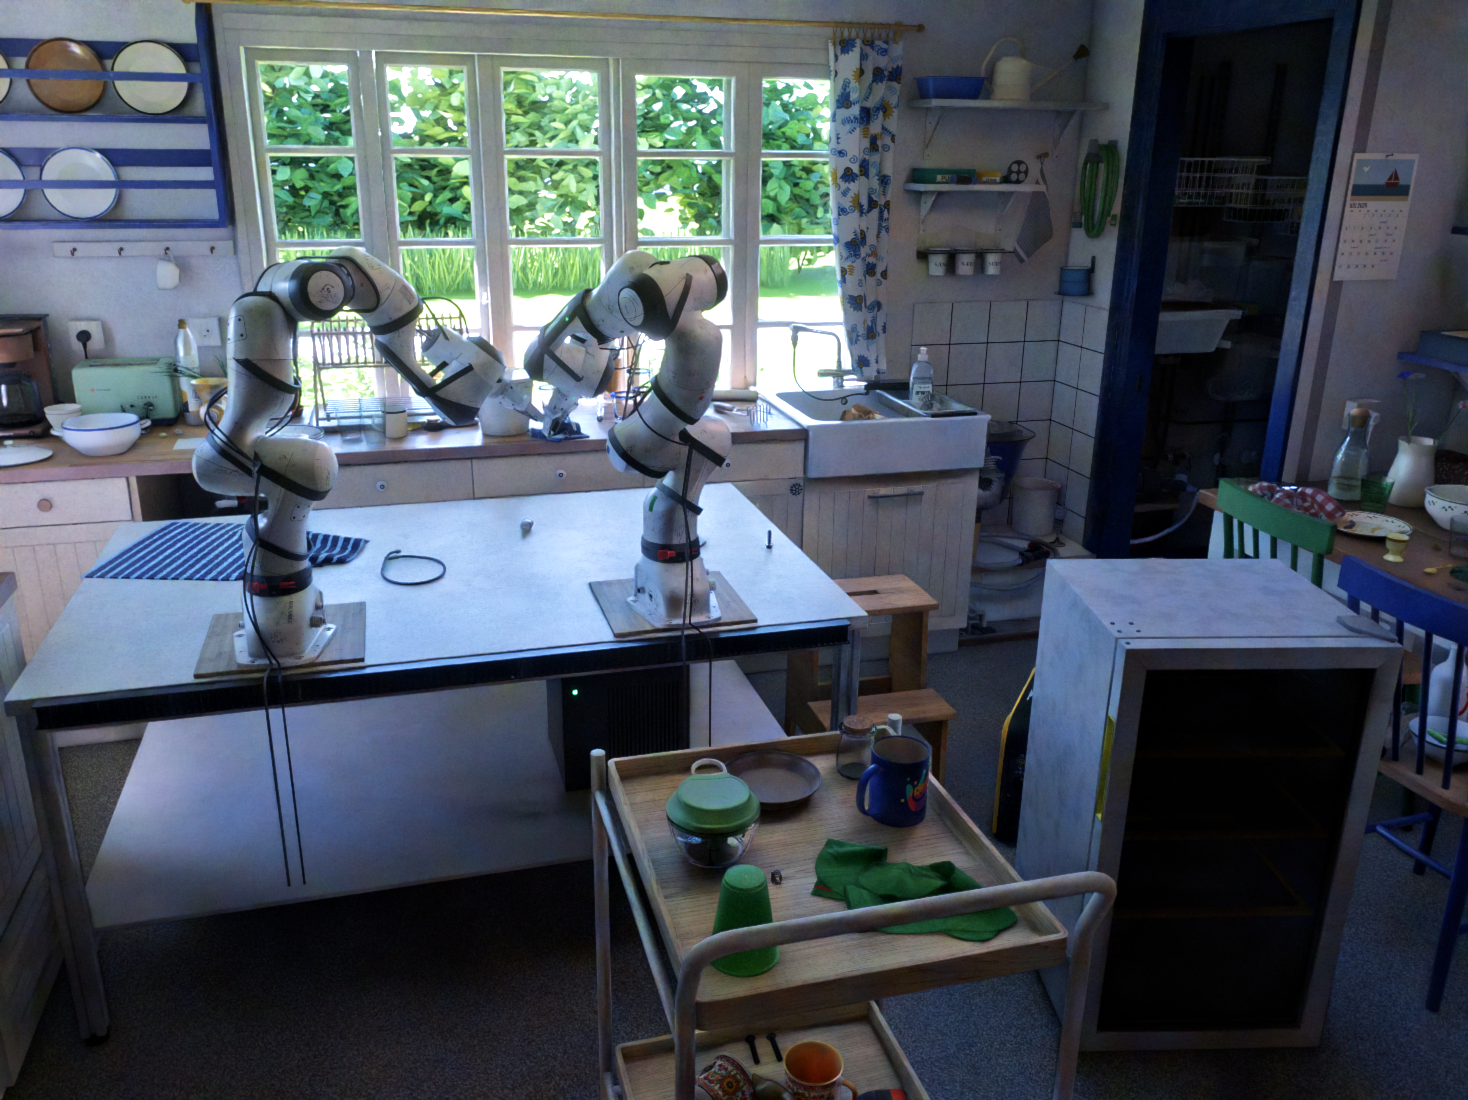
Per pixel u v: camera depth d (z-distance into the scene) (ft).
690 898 4.819
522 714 10.118
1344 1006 7.891
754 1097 5.514
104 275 11.635
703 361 7.004
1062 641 7.580
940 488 12.463
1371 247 10.543
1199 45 13.734
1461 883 7.628
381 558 8.896
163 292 11.823
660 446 7.435
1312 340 10.711
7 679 7.471
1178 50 12.273
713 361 7.046
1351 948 8.467
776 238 13.207
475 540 9.322
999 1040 7.555
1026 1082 7.217
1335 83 10.051
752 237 13.110
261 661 6.966
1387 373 11.052
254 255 11.804
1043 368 14.714
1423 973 8.217
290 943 8.389
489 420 11.264
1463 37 10.143
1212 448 15.566
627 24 12.191
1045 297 14.443
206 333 11.925
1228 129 14.172
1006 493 14.361
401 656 7.207
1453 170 10.541
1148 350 13.354
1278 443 11.035
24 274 11.448
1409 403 11.233
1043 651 7.974
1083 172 13.520
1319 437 11.075
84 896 7.200
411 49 11.598
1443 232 10.721
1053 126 13.776
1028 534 14.822
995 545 14.448
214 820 8.490
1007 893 4.064
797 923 3.882
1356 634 6.727
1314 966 7.266
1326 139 10.194
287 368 6.925
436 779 9.071
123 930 8.506
